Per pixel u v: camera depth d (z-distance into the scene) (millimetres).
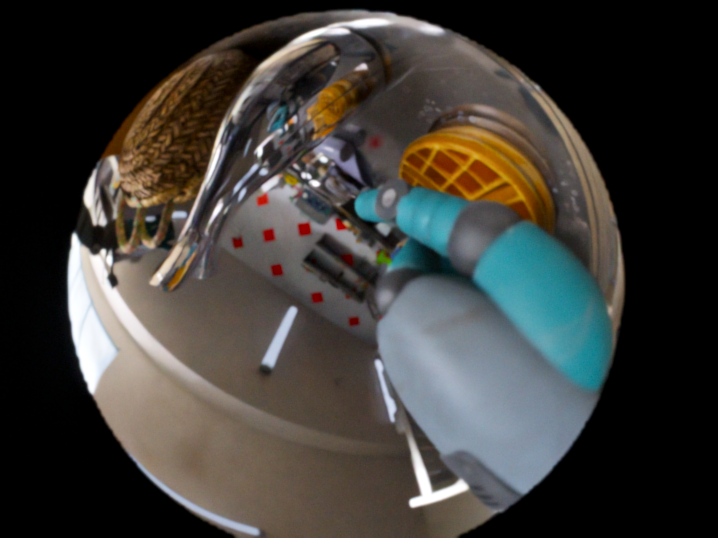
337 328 3002
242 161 87
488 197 101
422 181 153
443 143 85
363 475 1235
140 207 102
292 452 1156
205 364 1012
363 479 1181
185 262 102
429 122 103
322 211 1756
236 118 63
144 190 85
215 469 576
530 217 73
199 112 67
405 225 51
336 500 823
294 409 1237
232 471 659
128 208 302
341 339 2776
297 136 92
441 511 613
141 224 116
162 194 107
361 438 1331
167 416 644
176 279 95
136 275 906
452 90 55
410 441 472
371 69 61
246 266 2582
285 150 98
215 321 1399
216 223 115
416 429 550
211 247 125
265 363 1371
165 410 669
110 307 659
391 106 110
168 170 91
